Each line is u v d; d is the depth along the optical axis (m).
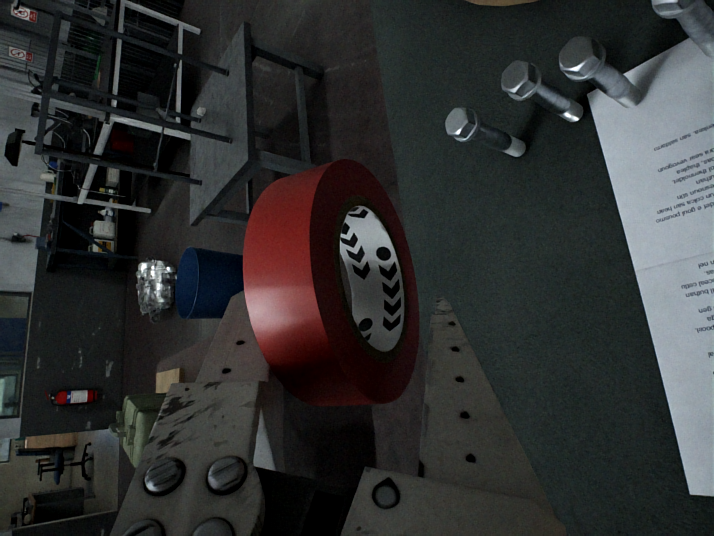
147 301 3.812
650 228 0.250
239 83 1.953
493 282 0.332
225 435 0.075
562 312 0.287
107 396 5.230
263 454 0.094
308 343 0.096
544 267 0.300
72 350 5.158
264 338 0.100
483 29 0.363
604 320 0.266
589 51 0.215
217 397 0.082
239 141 1.879
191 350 1.704
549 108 0.272
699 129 0.235
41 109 1.597
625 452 0.249
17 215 5.231
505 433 0.086
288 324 0.096
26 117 5.615
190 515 0.064
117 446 5.299
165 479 0.068
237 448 0.073
